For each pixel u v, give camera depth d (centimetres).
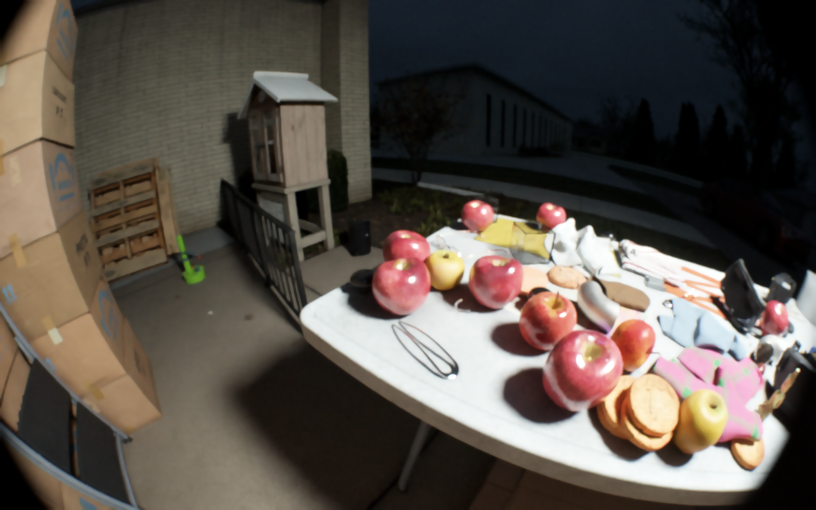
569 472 15.2
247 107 200.0
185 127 252.9
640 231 270.4
